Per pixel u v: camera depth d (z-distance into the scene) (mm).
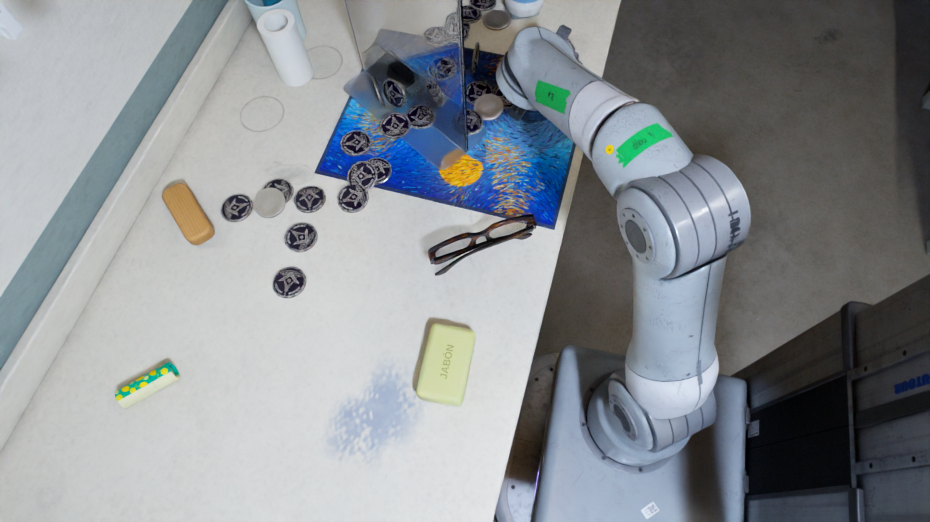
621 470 819
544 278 754
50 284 714
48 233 693
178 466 670
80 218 734
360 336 728
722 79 1952
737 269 1671
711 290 506
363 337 727
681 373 579
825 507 614
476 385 699
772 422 771
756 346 1578
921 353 516
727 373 1550
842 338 640
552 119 584
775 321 1606
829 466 621
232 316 743
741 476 814
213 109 879
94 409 699
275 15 822
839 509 589
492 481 655
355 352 720
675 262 465
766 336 1589
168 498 656
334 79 897
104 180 757
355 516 644
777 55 1989
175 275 768
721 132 1865
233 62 916
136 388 683
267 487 658
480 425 680
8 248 647
